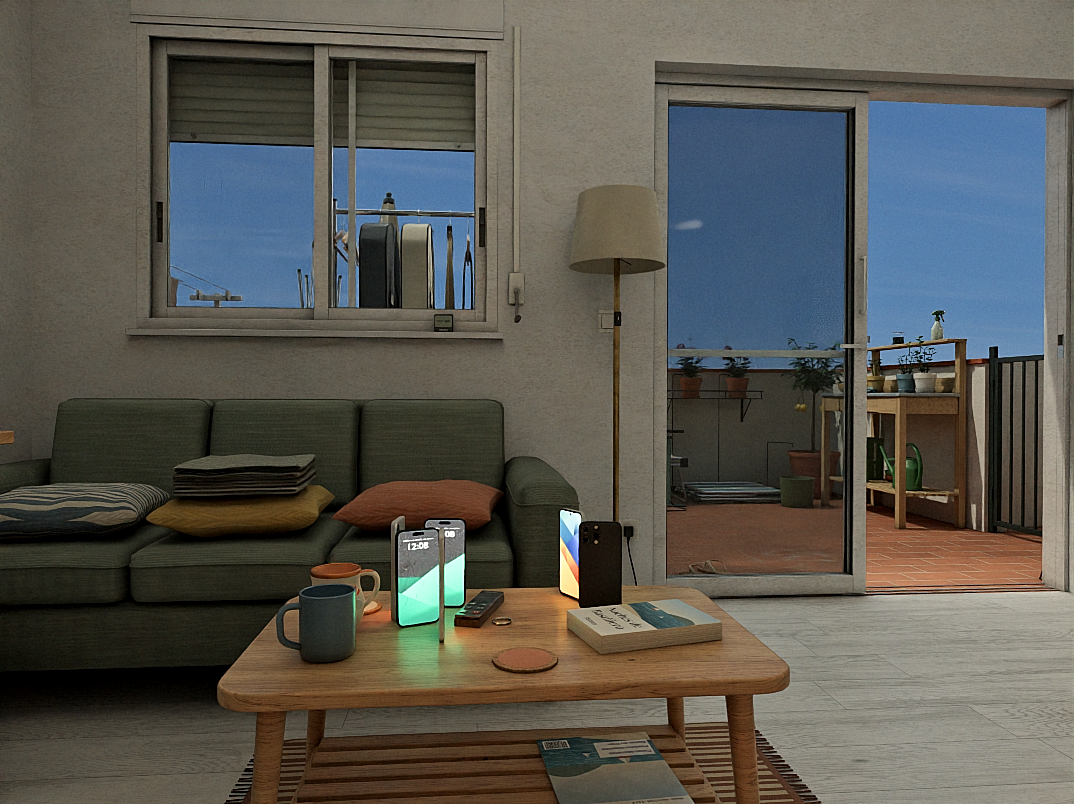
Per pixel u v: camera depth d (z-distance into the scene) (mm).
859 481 3008
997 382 4365
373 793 1189
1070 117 3067
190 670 2172
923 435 5030
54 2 2619
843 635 2509
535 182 2778
